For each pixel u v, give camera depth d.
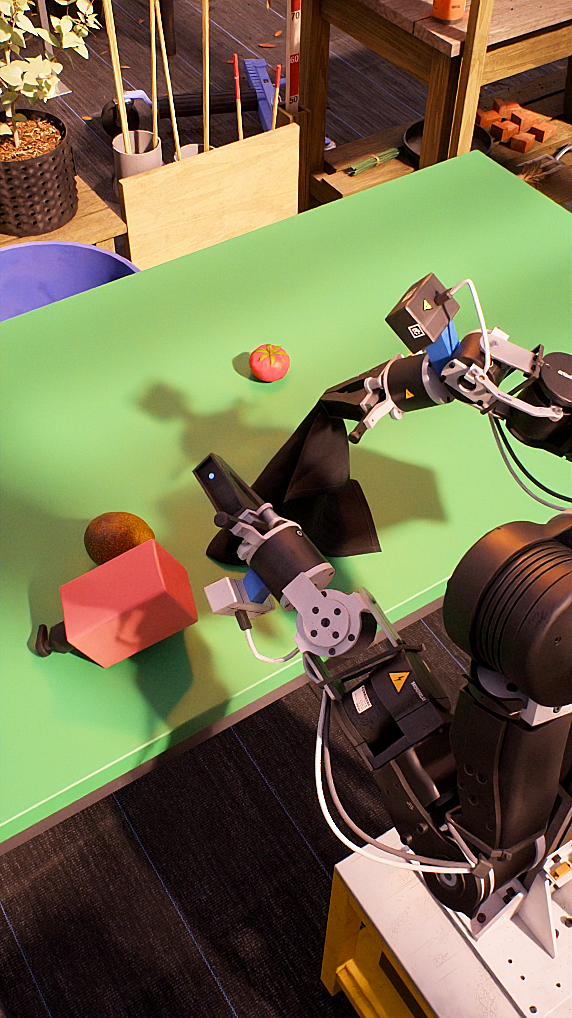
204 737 1.194
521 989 1.202
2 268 2.122
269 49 3.824
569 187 2.712
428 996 1.205
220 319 1.583
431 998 1.203
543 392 1.019
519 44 2.242
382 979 1.524
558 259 1.695
